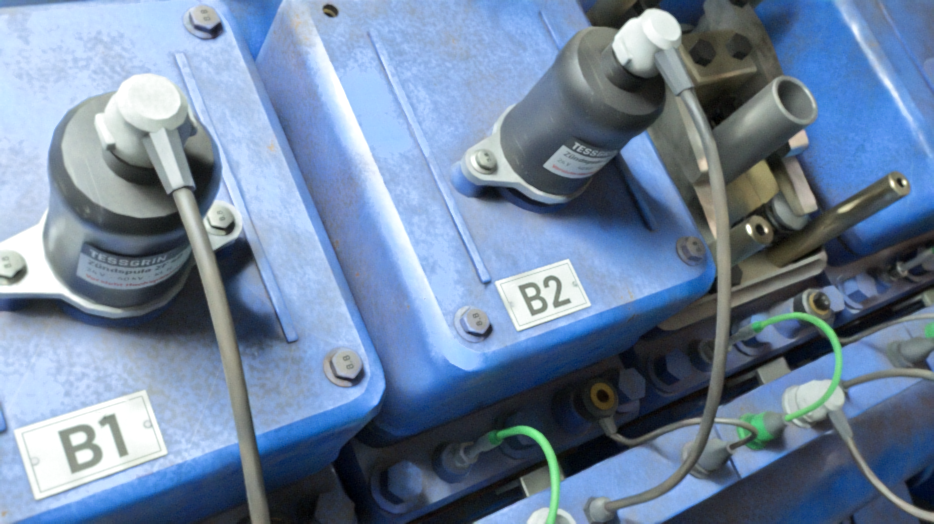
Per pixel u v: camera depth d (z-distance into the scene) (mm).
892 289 820
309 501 521
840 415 619
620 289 507
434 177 482
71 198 305
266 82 535
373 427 524
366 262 484
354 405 415
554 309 481
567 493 542
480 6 550
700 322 701
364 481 545
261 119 454
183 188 287
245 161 441
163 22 453
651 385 663
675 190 558
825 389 618
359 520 559
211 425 384
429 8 532
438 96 508
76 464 355
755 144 650
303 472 488
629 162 550
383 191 468
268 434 393
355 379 417
